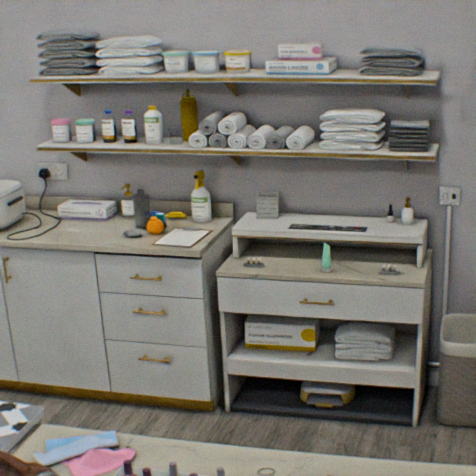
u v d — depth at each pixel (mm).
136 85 3892
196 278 3622
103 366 3898
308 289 3575
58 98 4005
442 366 3621
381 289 3499
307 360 3764
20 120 4093
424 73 3476
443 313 3924
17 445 2468
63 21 3861
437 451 3518
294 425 3772
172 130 3931
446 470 2120
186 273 3624
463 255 3819
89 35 3684
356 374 3686
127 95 3920
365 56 3606
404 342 3899
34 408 2586
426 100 3612
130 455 2227
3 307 3913
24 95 4040
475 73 3522
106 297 3760
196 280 3625
